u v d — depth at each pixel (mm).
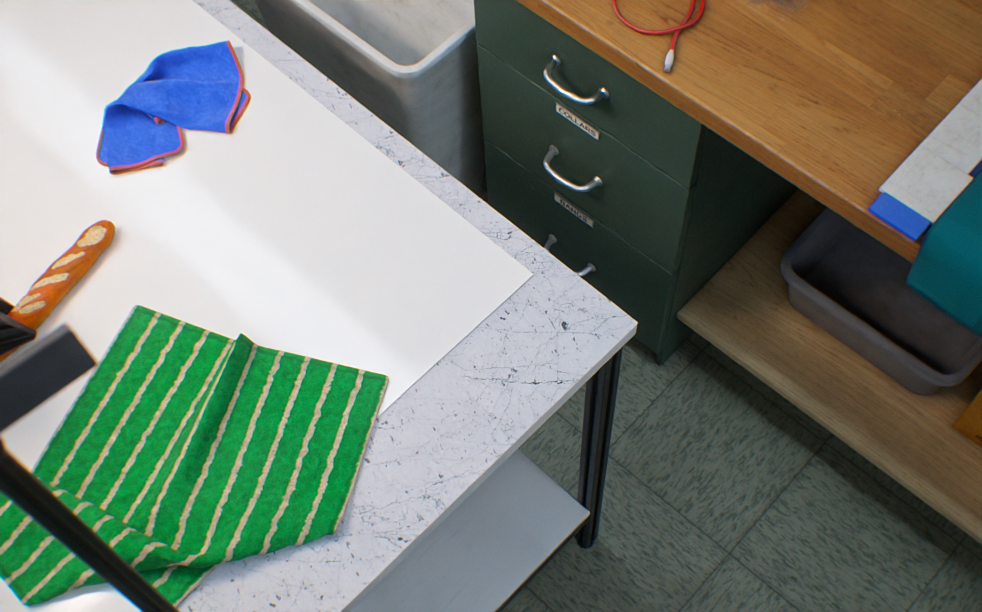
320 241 1521
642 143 1814
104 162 1593
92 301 1490
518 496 2022
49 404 1422
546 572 2188
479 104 2257
